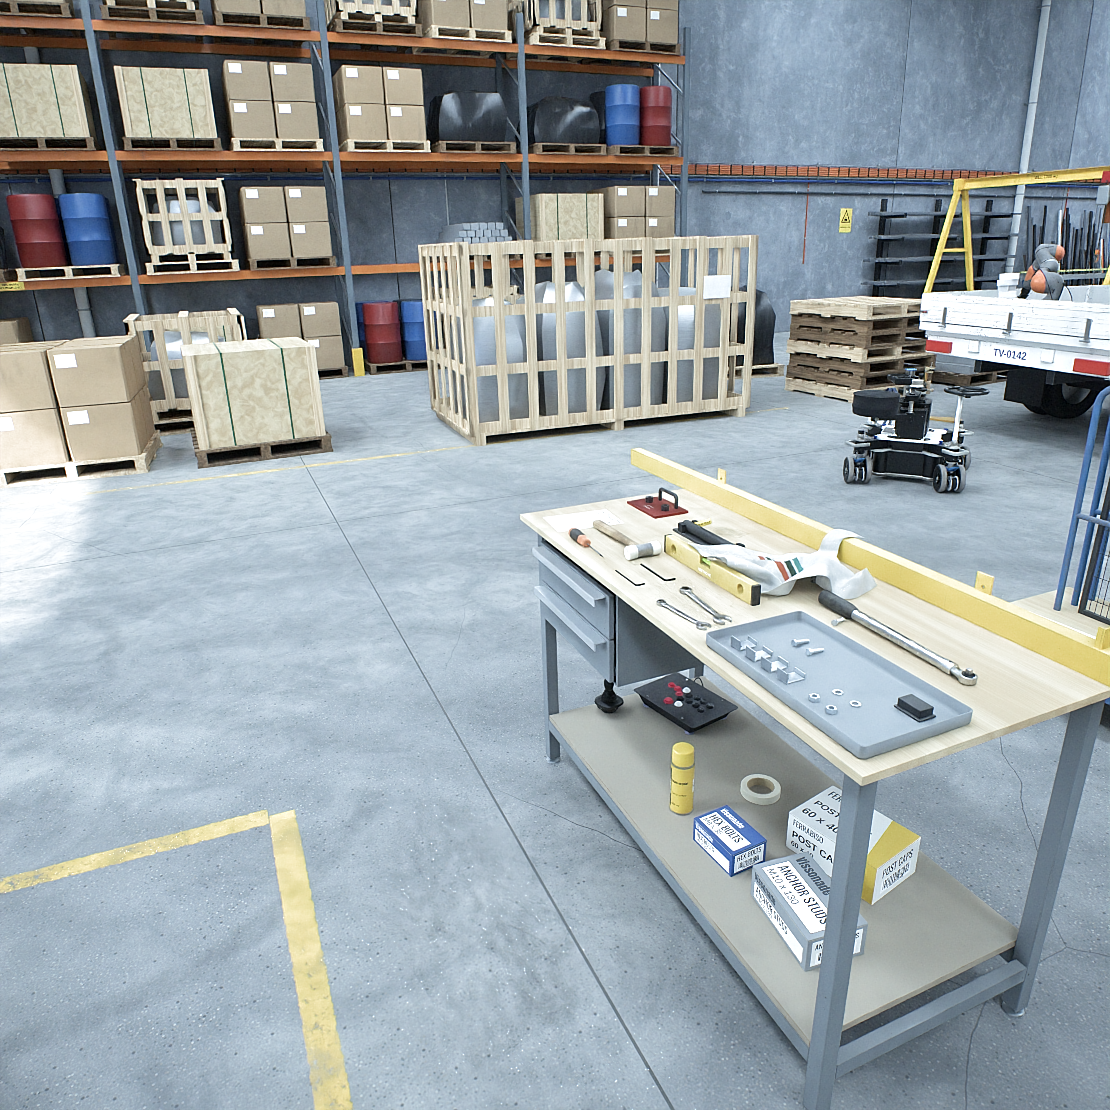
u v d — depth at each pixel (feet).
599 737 8.535
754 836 6.697
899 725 4.508
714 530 7.714
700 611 6.020
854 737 4.414
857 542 6.740
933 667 5.128
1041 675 4.989
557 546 7.522
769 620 5.682
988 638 5.475
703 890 6.454
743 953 5.859
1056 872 5.512
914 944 5.876
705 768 7.972
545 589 8.166
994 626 5.534
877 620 5.789
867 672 5.076
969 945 5.847
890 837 6.441
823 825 6.603
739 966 5.873
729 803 7.459
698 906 6.346
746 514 8.032
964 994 5.608
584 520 8.097
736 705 9.047
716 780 7.787
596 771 7.979
